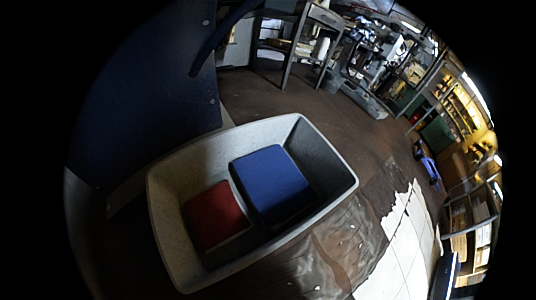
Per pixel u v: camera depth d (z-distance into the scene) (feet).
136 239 0.810
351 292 1.132
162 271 0.802
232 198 1.209
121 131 0.466
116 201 0.703
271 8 0.335
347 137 2.214
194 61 0.537
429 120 5.077
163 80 0.489
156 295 0.642
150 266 0.764
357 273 1.251
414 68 4.616
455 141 2.864
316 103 2.534
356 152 2.088
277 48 1.942
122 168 0.705
